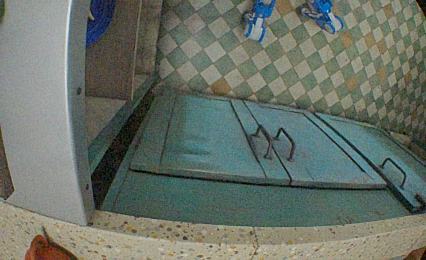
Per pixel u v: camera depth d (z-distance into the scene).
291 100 1.080
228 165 0.468
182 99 0.842
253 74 1.023
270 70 1.015
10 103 0.174
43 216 0.238
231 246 0.260
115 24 0.504
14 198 0.226
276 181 0.453
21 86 0.168
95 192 1.062
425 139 1.219
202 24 0.922
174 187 0.407
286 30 0.935
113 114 0.496
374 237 0.285
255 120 0.751
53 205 0.228
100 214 0.268
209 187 0.422
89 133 0.401
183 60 0.988
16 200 0.228
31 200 0.226
